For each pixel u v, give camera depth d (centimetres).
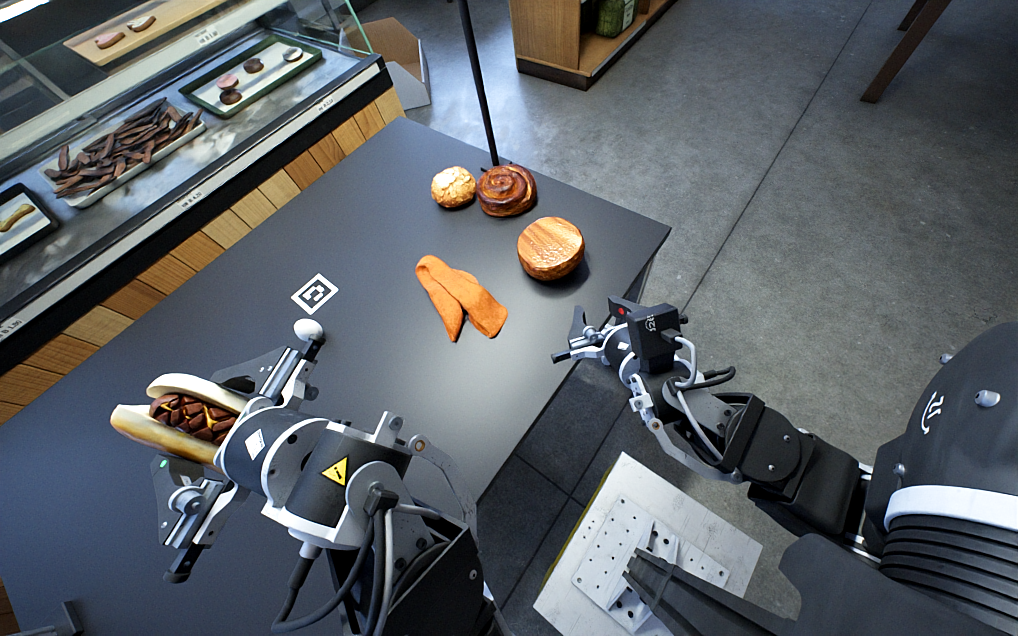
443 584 20.6
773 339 140.6
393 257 81.9
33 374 84.2
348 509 18.7
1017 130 177.0
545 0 203.0
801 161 182.9
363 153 101.7
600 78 237.0
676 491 78.3
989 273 143.6
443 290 73.4
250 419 24.6
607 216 80.7
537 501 122.8
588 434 131.4
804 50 226.9
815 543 19.9
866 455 118.5
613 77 235.9
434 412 63.6
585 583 71.6
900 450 24.3
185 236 94.6
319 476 19.5
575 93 232.1
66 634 52.6
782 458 30.6
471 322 71.1
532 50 231.1
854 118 193.4
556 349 66.7
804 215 166.9
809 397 129.0
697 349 142.0
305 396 29.4
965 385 17.0
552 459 128.7
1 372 79.7
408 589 19.1
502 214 82.8
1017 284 140.2
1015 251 146.9
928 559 14.5
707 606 32.8
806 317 143.3
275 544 56.3
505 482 126.8
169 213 89.5
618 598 69.4
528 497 123.7
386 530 18.4
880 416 123.6
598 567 72.6
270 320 77.3
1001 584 12.4
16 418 72.6
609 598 70.1
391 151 100.7
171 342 77.4
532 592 111.0
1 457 68.8
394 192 92.4
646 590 55.0
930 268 147.4
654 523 74.5
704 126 203.5
